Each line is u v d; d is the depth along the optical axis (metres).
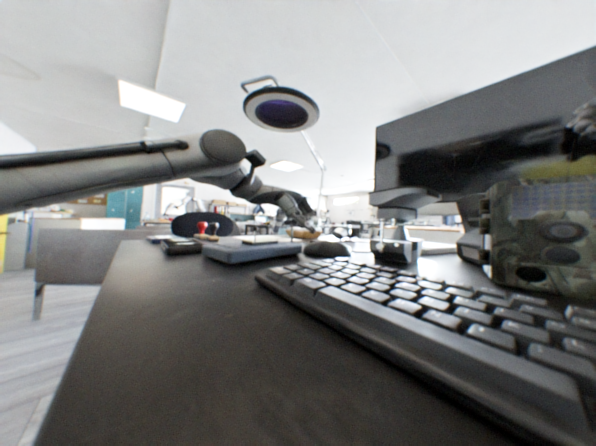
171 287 0.177
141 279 0.198
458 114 0.406
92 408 0.064
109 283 0.184
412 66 1.639
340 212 9.105
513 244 0.200
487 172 0.368
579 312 0.112
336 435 0.058
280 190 0.347
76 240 1.122
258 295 0.163
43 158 0.143
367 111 2.317
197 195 5.765
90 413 0.062
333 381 0.077
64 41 1.482
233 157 0.221
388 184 0.510
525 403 0.060
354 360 0.089
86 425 0.059
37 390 0.676
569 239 0.175
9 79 1.914
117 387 0.072
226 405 0.066
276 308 0.140
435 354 0.080
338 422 0.061
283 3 1.187
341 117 2.464
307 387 0.074
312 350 0.095
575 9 1.182
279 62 1.631
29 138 3.383
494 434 0.059
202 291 0.169
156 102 2.196
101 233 1.124
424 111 0.455
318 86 1.909
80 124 2.820
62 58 1.643
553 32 1.325
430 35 1.366
